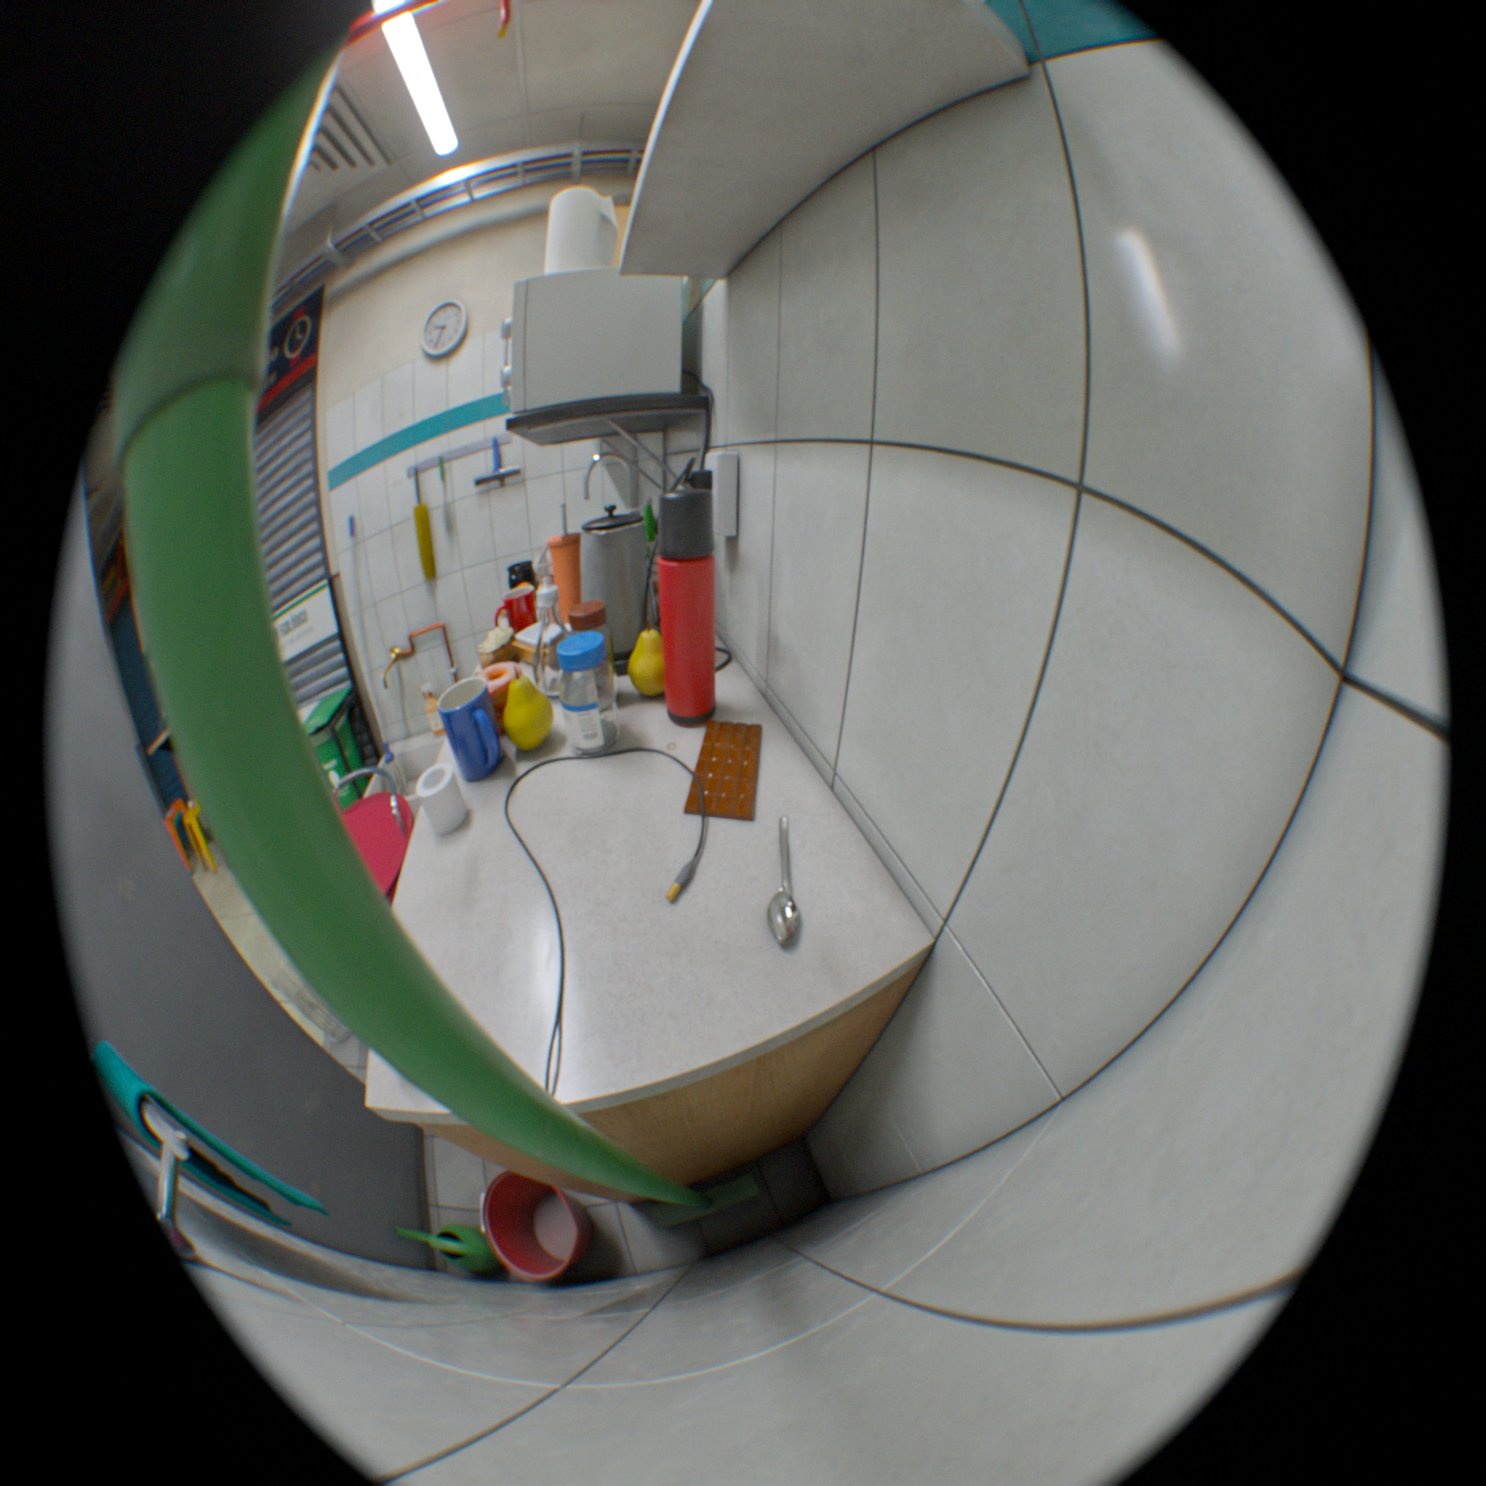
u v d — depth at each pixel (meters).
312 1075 0.270
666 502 0.418
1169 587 0.098
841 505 0.351
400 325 0.756
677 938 0.317
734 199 0.239
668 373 0.616
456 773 0.455
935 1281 0.081
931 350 0.198
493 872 0.345
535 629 0.731
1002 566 0.202
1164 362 0.055
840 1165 0.585
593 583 0.608
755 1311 0.145
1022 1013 0.214
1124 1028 0.126
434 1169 0.518
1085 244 0.057
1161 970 0.107
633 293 0.504
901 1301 0.083
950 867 0.290
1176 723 0.106
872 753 0.378
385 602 1.356
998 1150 0.199
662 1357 0.087
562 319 0.479
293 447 0.646
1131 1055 0.109
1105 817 0.154
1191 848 0.097
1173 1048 0.067
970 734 0.255
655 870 0.370
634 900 0.342
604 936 0.311
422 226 0.496
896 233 0.171
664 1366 0.075
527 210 0.759
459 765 0.431
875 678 0.355
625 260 0.355
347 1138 0.283
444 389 1.069
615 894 0.345
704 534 0.442
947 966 0.300
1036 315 0.114
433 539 1.376
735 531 0.611
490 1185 0.454
